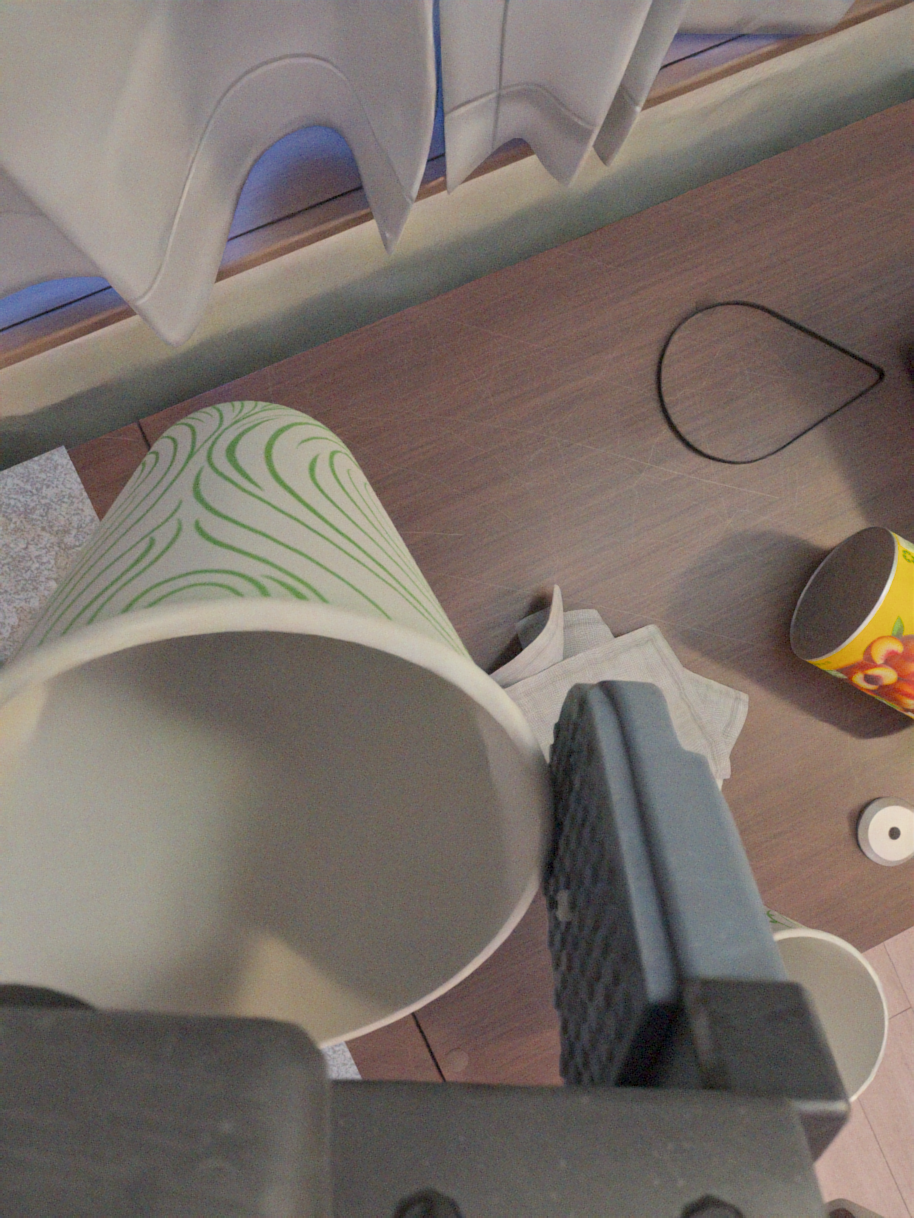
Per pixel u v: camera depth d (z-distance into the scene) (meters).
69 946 0.122
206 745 0.168
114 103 0.259
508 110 0.375
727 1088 0.064
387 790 0.155
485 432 0.442
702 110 0.514
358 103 0.356
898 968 1.408
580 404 0.447
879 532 0.415
